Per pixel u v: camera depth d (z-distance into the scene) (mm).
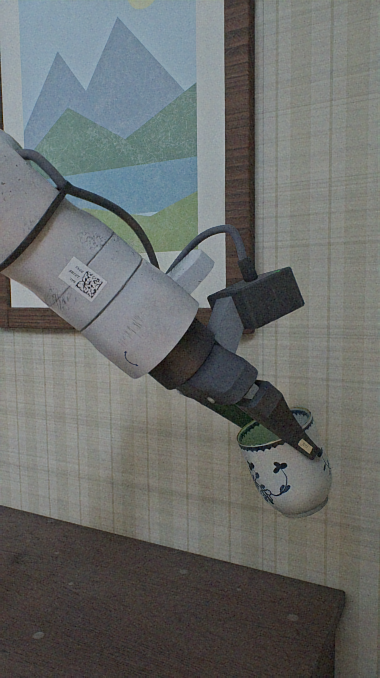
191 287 406
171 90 694
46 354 855
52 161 799
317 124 621
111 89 738
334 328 633
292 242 648
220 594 647
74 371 831
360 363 622
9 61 821
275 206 654
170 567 712
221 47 656
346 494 644
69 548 769
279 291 384
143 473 785
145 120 716
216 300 416
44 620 599
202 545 747
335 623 604
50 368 854
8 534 817
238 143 646
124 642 560
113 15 725
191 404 736
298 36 622
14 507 923
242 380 345
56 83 782
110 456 812
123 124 733
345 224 616
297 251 646
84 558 739
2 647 554
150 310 345
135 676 510
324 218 627
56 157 794
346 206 614
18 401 895
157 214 720
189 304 364
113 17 726
